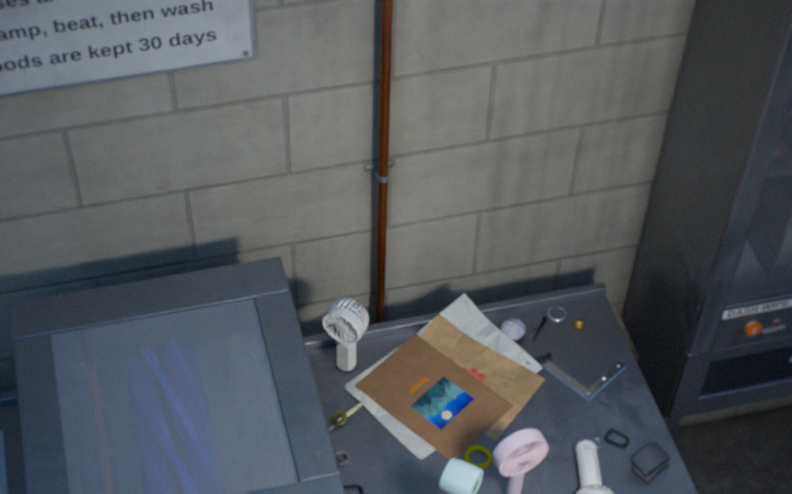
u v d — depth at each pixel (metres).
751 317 2.859
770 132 2.426
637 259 3.114
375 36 2.459
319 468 2.318
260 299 2.559
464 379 2.792
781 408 3.812
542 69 2.619
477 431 2.711
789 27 2.242
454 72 2.571
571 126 2.758
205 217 2.704
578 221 2.990
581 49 2.604
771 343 2.958
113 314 2.533
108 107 2.436
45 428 2.367
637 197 2.976
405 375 2.797
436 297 3.073
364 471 2.651
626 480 2.642
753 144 2.444
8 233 2.610
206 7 2.315
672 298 2.948
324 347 2.847
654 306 3.061
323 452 2.339
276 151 2.615
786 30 2.254
